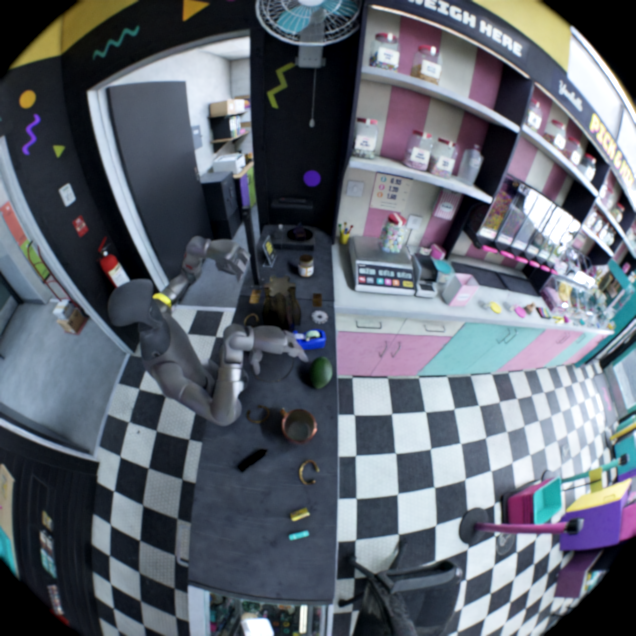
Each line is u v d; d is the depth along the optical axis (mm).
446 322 1078
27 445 443
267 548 382
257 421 602
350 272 1113
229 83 2231
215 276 2358
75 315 1701
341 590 728
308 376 708
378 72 465
